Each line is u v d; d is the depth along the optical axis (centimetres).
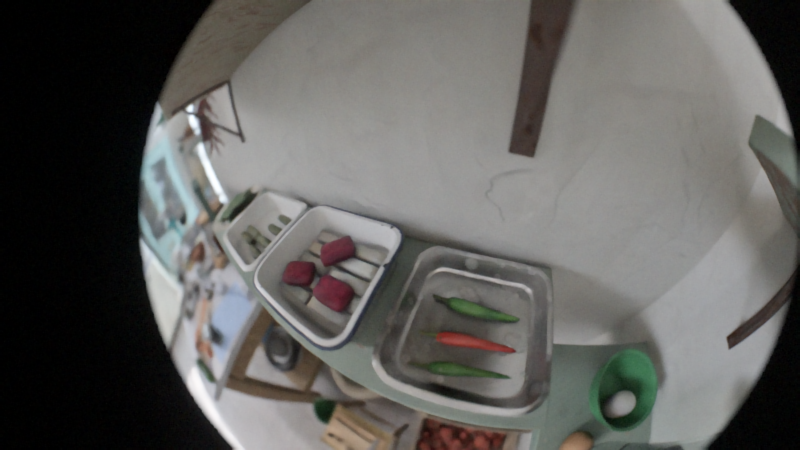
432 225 23.0
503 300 19.3
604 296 25.3
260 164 25.5
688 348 11.6
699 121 7.4
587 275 22.7
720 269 10.9
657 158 11.3
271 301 10.8
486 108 13.3
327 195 24.8
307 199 27.3
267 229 21.9
